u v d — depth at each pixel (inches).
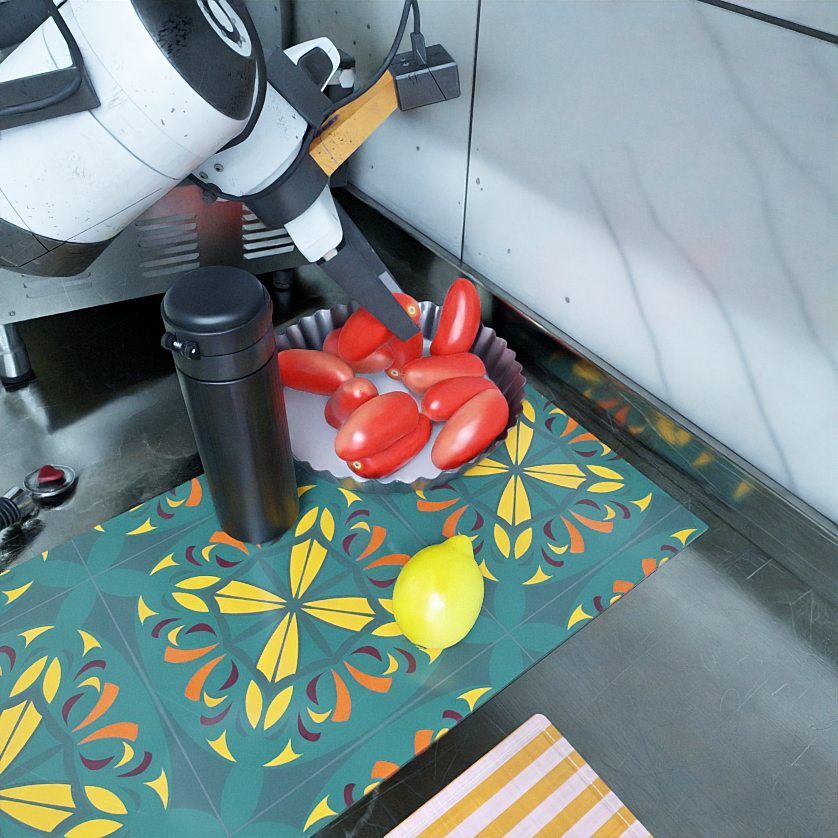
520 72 23.61
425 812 17.56
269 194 19.48
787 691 19.94
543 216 25.58
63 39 13.22
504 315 28.92
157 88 13.33
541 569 22.49
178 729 18.88
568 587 22.05
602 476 25.18
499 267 28.76
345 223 22.84
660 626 21.31
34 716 19.04
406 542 23.13
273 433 20.08
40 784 17.85
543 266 26.68
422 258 31.93
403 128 29.95
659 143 20.59
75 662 20.12
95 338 30.25
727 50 17.90
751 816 17.68
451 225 30.13
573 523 23.75
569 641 20.94
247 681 19.83
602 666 20.41
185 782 17.96
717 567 22.77
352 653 20.45
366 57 29.92
